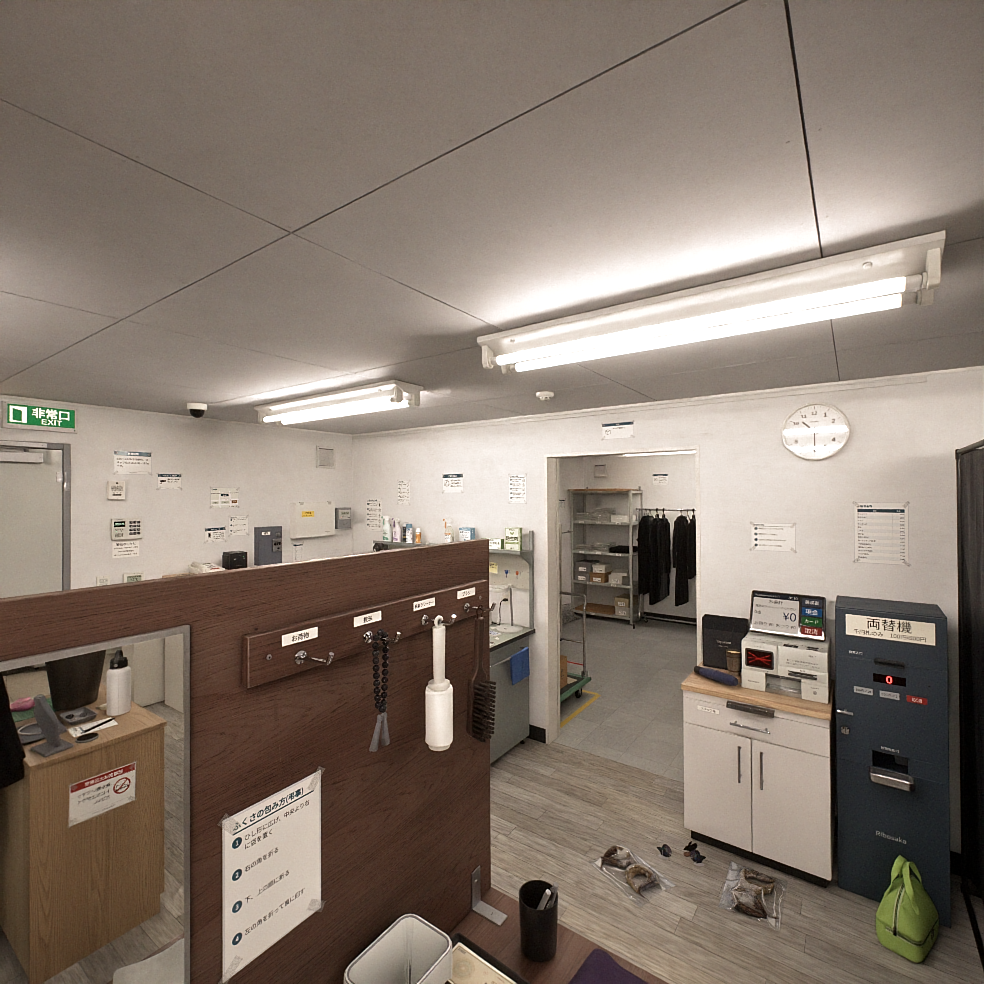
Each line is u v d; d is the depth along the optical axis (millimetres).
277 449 4336
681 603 6576
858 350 2107
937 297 1536
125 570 3426
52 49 667
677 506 7128
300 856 803
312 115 785
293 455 4460
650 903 2264
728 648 2856
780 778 2408
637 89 738
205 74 708
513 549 3734
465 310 1624
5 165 900
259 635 734
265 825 756
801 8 616
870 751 2277
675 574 7140
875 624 2267
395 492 4634
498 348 1898
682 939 2081
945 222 1108
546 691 3714
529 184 964
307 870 813
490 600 4015
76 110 773
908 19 631
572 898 2294
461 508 4187
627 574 7204
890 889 2074
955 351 2129
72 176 932
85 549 3249
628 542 7535
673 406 3185
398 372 2445
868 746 2281
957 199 1021
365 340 1934
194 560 3784
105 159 886
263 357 2166
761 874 2390
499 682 3434
